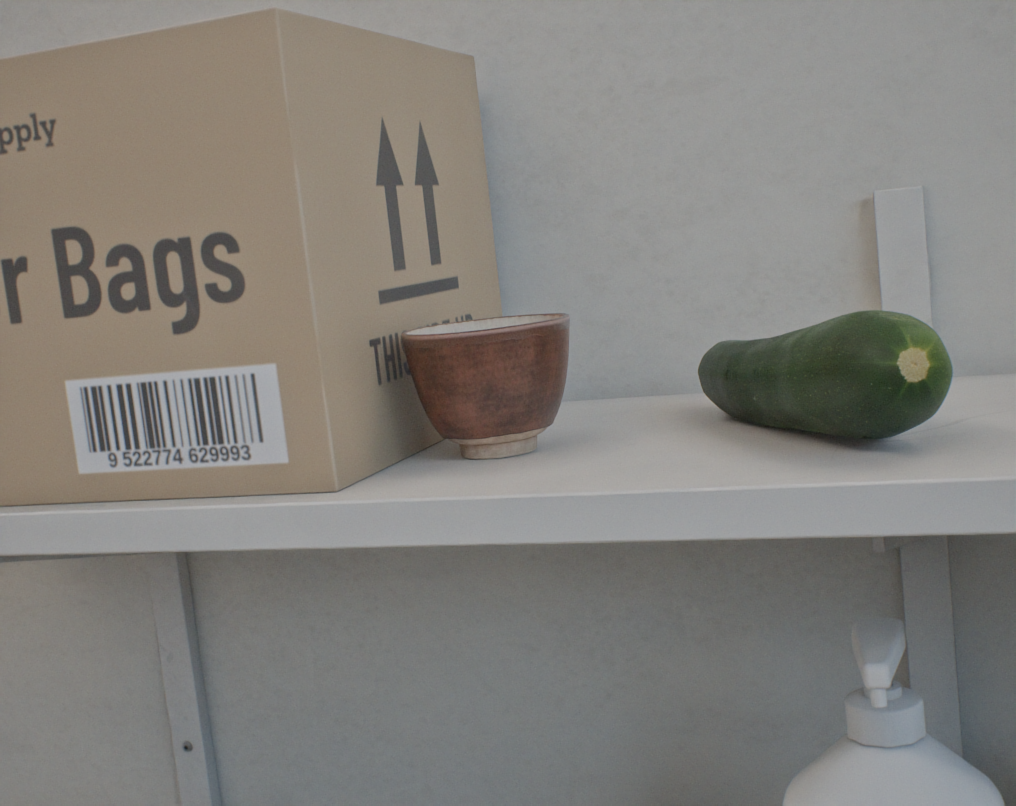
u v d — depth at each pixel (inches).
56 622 37.50
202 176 22.16
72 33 34.35
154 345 22.97
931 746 22.45
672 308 29.93
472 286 28.67
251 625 35.21
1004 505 17.87
